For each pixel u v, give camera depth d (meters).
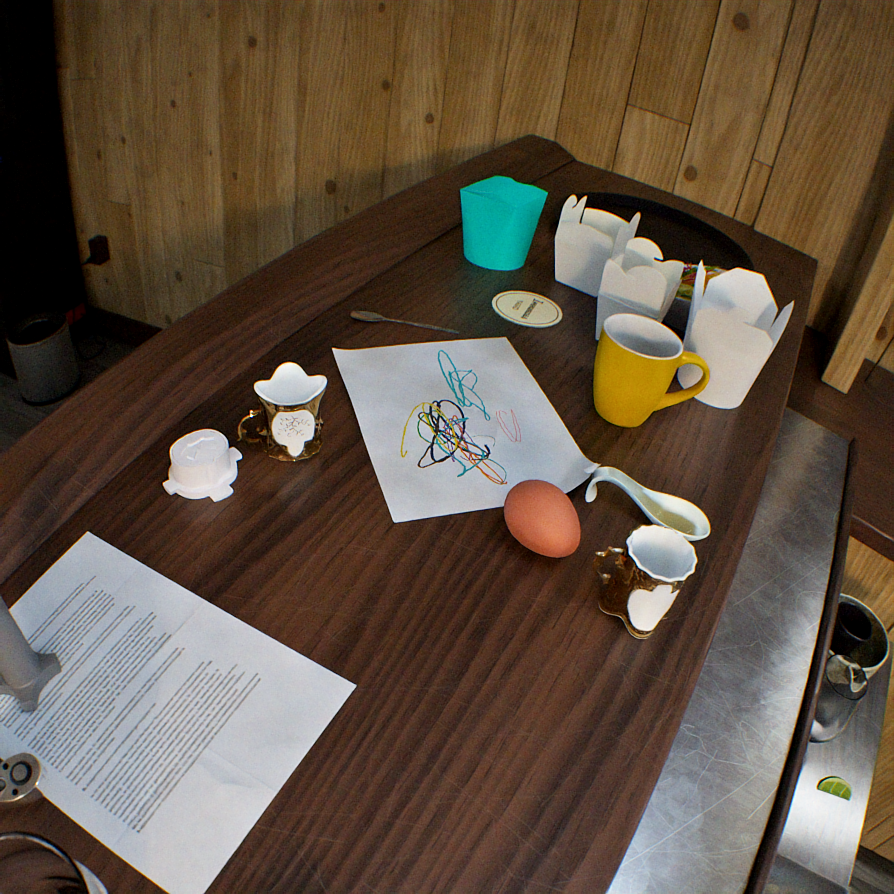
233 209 1.903
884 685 1.010
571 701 0.585
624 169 1.328
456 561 0.656
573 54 1.164
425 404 0.778
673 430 0.799
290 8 1.311
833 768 0.920
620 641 0.622
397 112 1.458
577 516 0.643
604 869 0.507
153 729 0.538
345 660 0.588
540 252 1.034
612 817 0.531
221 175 1.821
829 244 1.187
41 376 2.245
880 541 1.000
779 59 0.958
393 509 0.684
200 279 2.180
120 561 0.625
